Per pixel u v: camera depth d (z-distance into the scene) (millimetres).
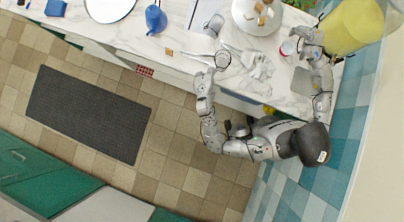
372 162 613
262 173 1691
